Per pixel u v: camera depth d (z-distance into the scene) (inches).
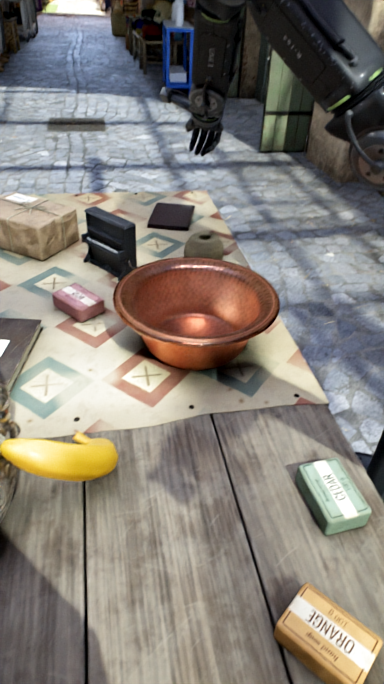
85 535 21.27
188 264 32.62
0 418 20.35
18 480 22.34
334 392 73.82
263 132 169.83
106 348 30.39
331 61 23.25
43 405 26.17
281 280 100.79
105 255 37.99
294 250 112.13
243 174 153.89
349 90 23.66
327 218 128.46
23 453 18.21
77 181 141.12
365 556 20.20
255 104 241.56
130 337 31.43
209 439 24.89
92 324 32.37
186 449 24.29
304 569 19.63
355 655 16.18
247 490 22.53
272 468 23.62
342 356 81.06
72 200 49.50
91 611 17.93
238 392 27.77
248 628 17.73
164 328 32.32
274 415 26.51
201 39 29.61
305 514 21.66
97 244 37.35
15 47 335.94
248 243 113.84
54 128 186.44
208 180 147.74
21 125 187.25
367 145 24.77
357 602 18.68
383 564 19.96
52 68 296.38
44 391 27.04
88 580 18.85
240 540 20.50
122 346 30.64
